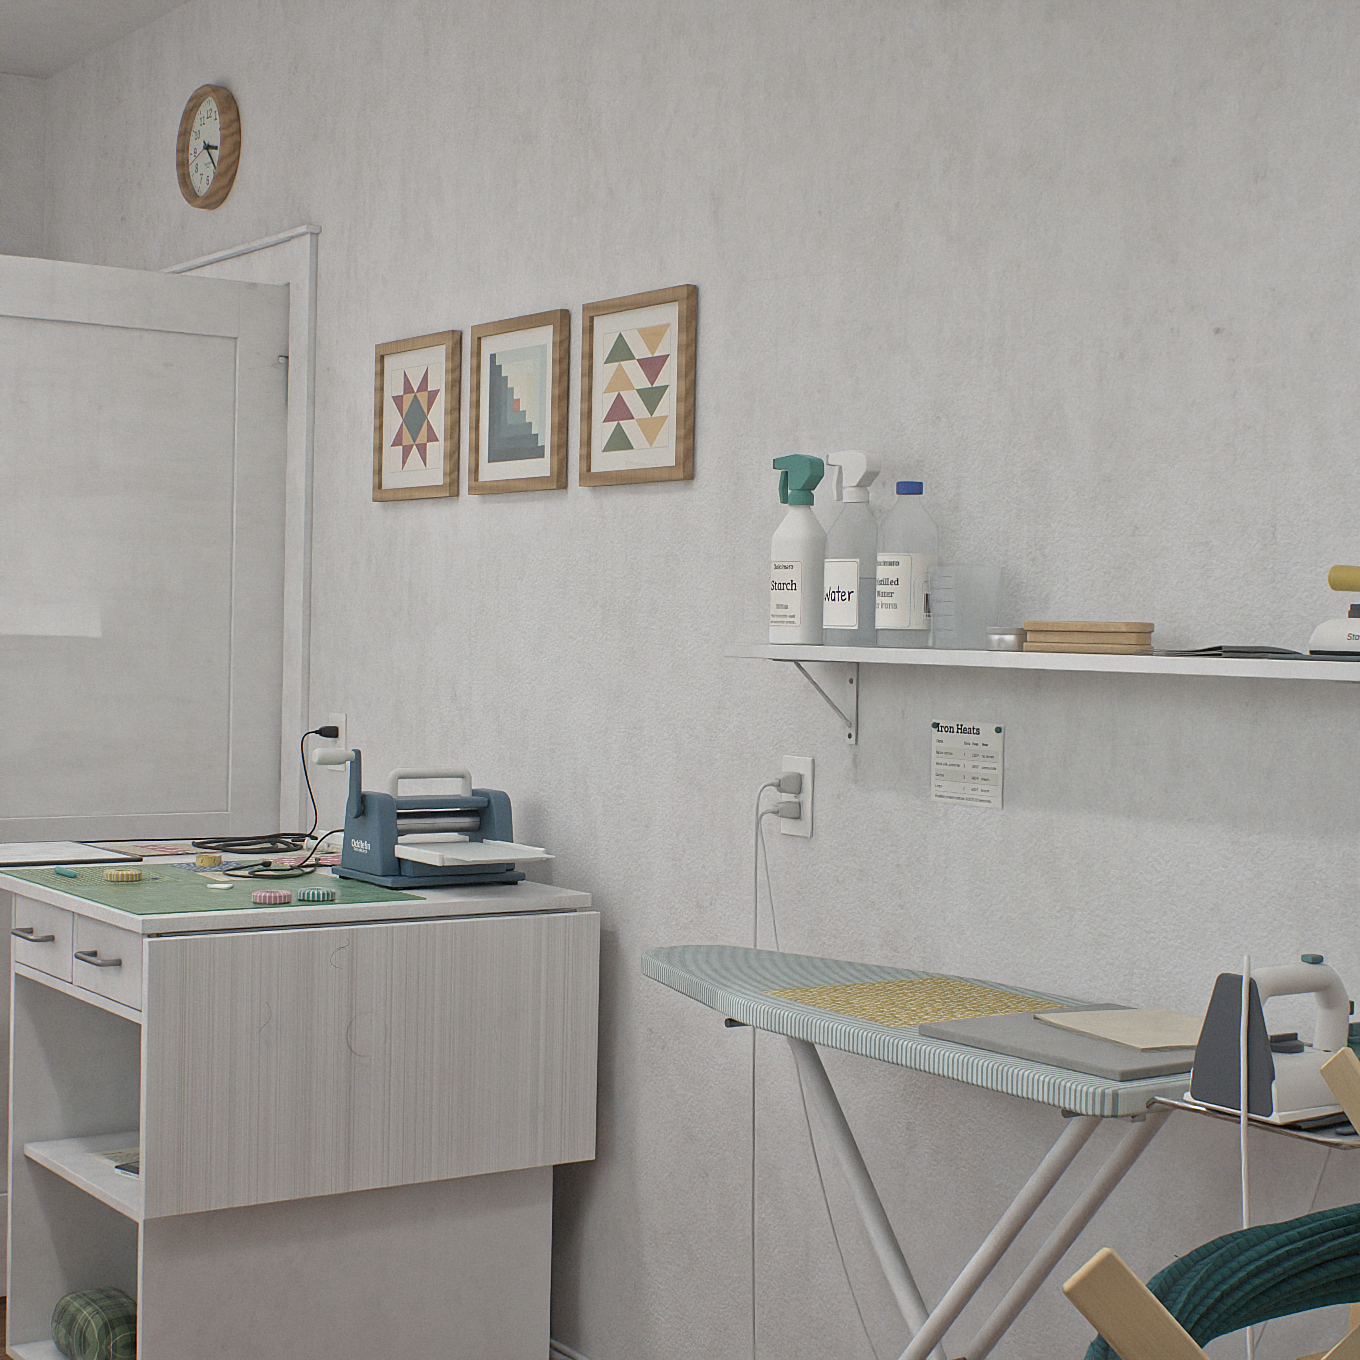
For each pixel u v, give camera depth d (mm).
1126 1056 2330
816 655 3004
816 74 3285
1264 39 2604
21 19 5360
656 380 3592
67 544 4463
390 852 3683
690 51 3545
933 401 3072
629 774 3675
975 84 3006
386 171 4379
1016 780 2936
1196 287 2688
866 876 3183
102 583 4506
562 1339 3834
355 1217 3506
